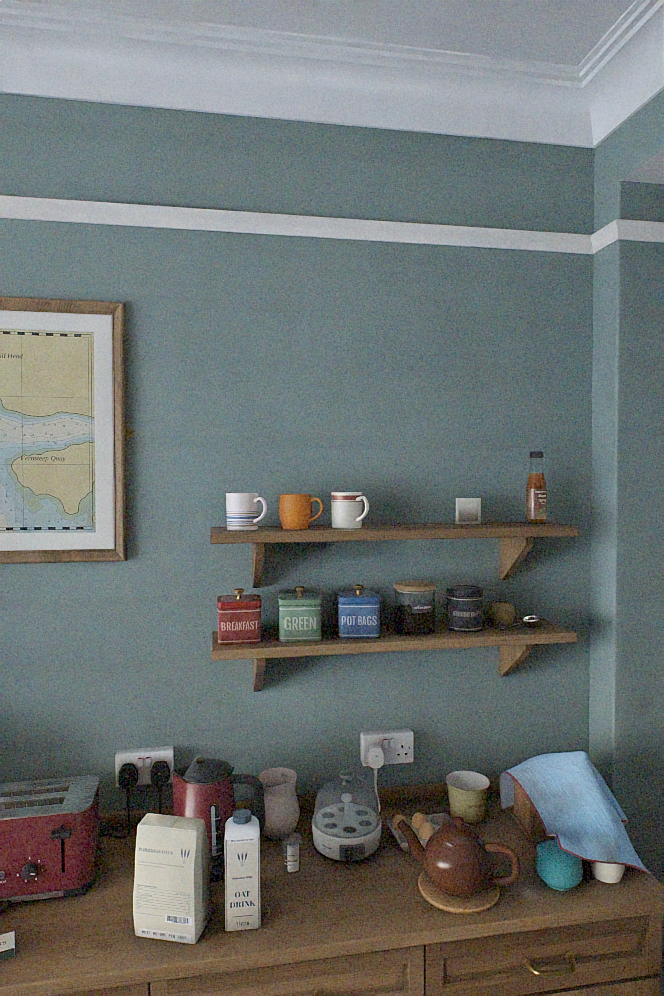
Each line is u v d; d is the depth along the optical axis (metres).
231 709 1.764
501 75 1.732
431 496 1.844
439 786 1.837
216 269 1.720
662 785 1.868
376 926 1.324
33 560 1.639
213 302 1.722
